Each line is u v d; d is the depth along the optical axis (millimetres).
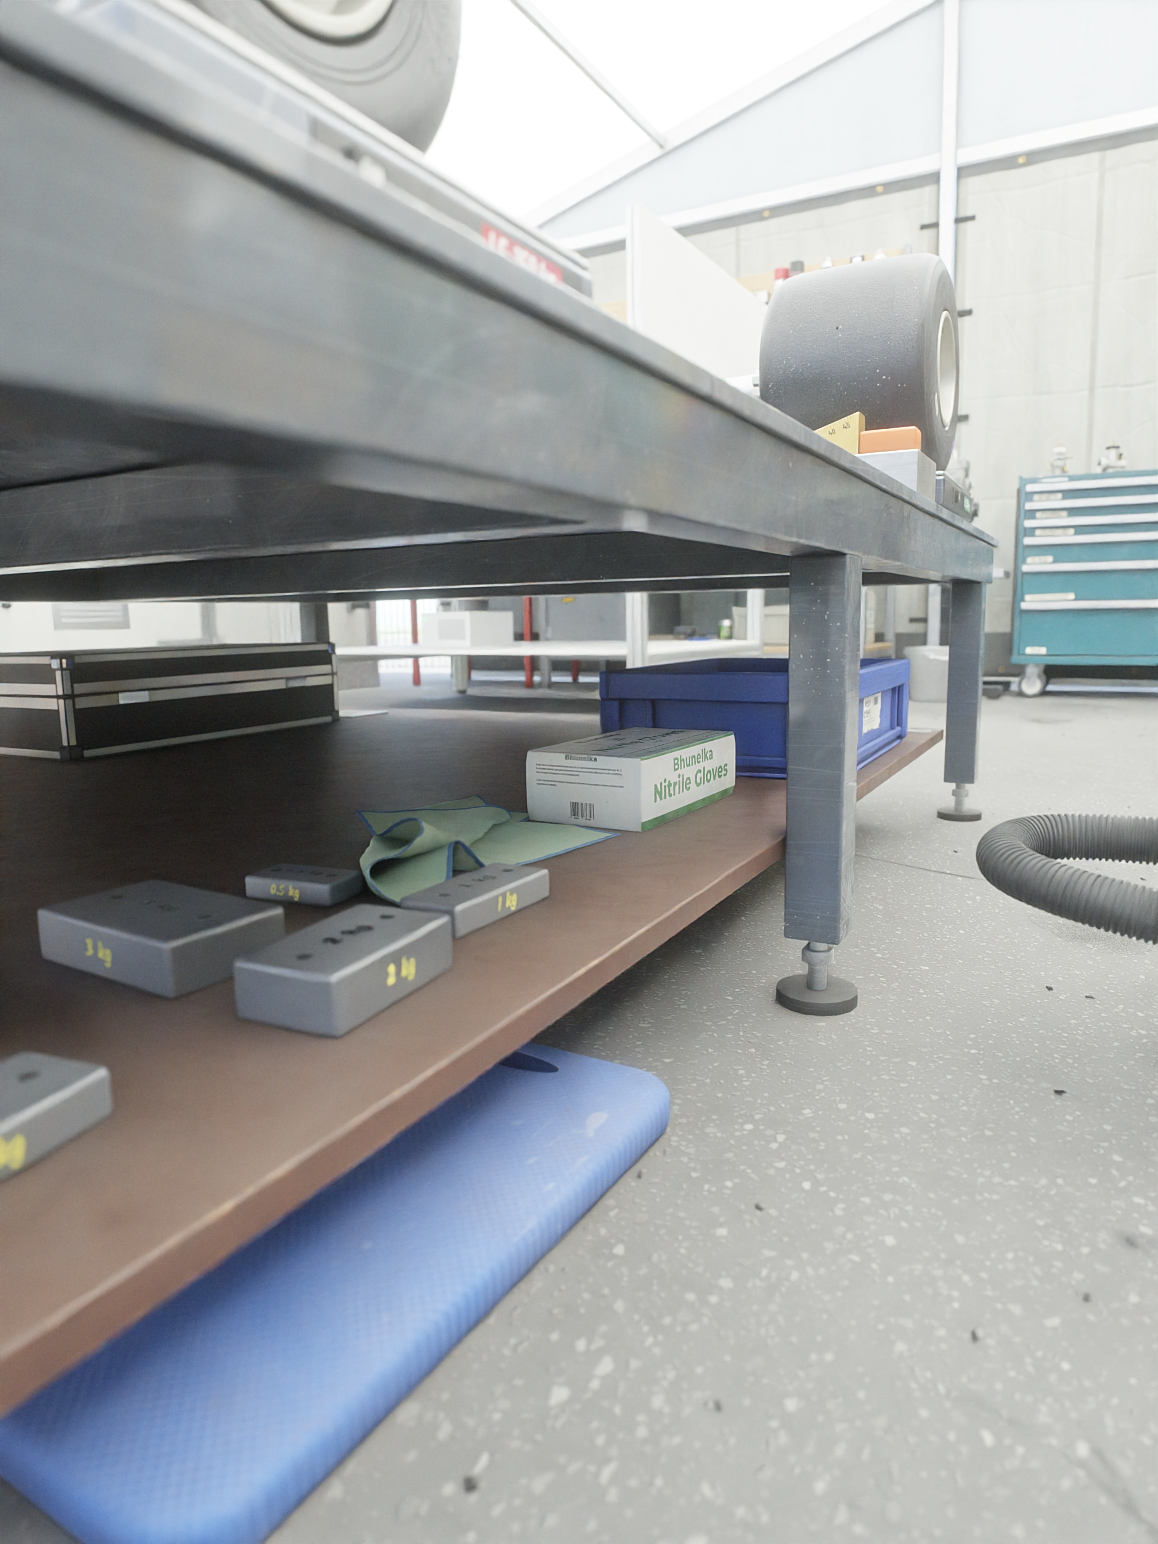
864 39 4128
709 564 1150
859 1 4008
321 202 246
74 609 3563
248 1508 338
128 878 715
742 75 4323
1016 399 4085
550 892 660
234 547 614
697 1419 401
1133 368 3877
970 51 3966
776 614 4103
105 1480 343
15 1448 361
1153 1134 613
